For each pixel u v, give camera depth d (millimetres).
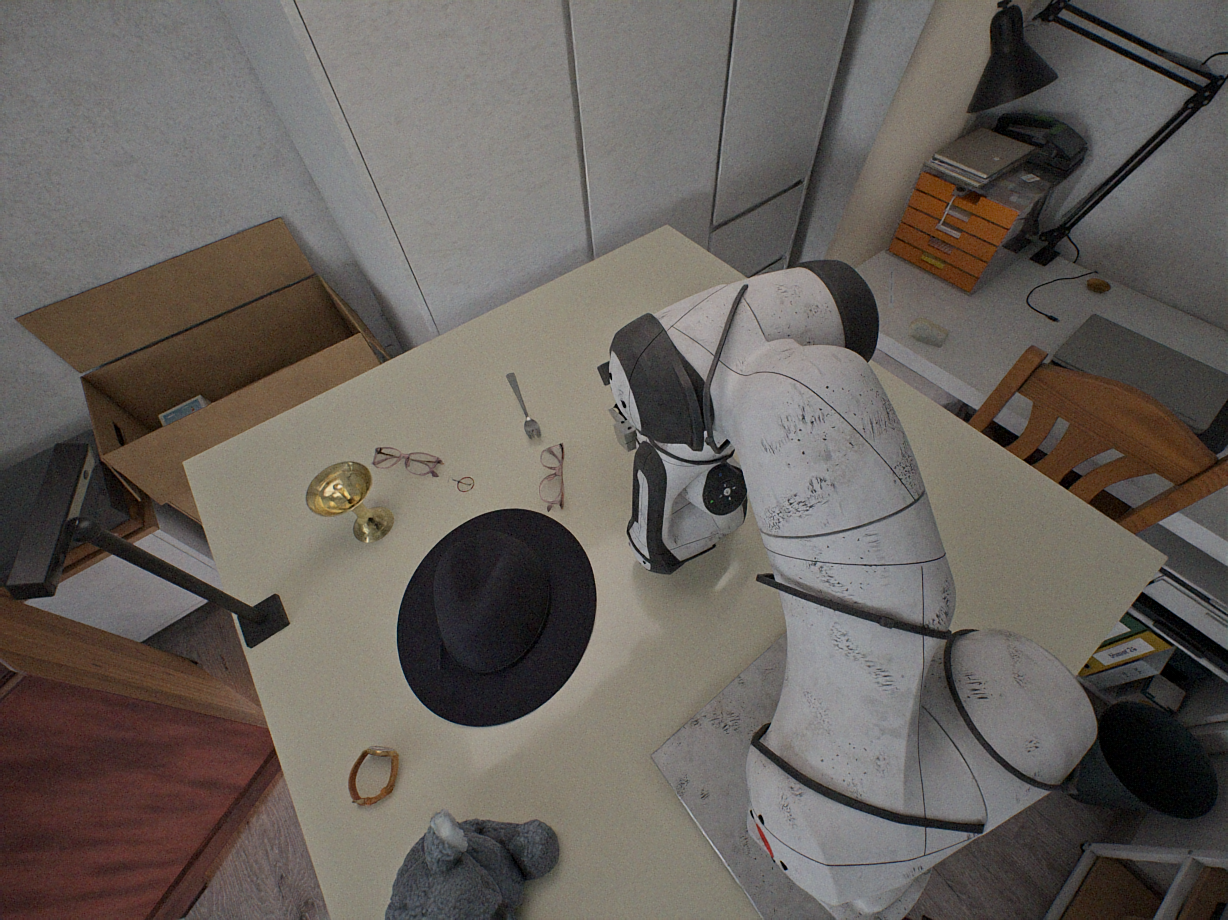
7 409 1346
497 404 1045
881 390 322
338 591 833
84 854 1023
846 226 1653
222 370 1585
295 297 1585
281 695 747
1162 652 1337
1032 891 1277
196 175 1291
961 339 1343
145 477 1278
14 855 907
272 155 1361
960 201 1322
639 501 672
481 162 1079
